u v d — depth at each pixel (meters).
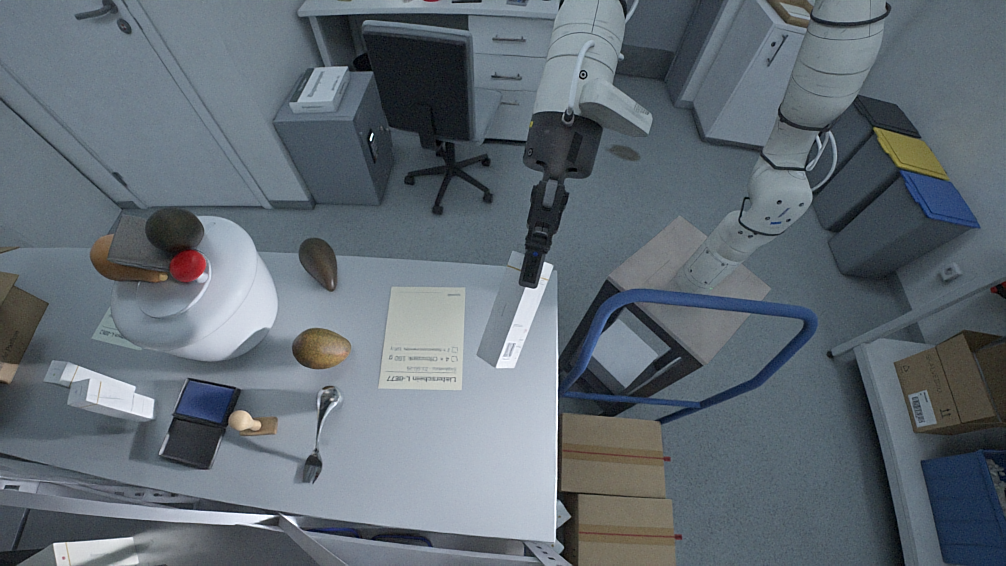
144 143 1.522
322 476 0.532
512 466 0.540
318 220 1.890
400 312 0.642
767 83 1.731
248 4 1.184
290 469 0.536
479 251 1.803
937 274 1.494
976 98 1.277
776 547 1.265
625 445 1.079
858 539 1.261
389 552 0.440
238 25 1.160
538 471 0.537
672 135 2.192
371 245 1.820
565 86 0.289
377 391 0.585
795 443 1.423
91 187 1.747
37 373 0.594
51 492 0.456
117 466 0.531
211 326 0.465
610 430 1.097
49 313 0.647
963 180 1.354
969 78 1.298
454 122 1.364
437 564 0.435
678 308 0.784
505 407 0.575
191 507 0.818
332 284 0.637
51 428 0.553
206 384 0.574
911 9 1.485
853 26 0.309
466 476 0.534
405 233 1.849
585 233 1.853
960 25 1.318
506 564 0.435
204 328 0.460
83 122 1.391
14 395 0.576
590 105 0.265
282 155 1.591
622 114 0.270
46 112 1.312
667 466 1.395
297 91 1.454
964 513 0.998
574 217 1.896
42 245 1.532
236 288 0.478
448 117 1.349
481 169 2.038
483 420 0.567
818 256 1.822
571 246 1.818
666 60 2.313
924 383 1.212
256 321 0.544
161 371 0.597
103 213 1.845
